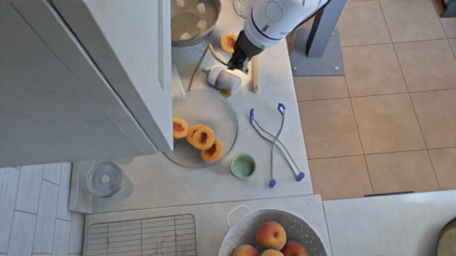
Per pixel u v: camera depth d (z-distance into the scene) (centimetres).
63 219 78.4
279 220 82.5
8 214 59.2
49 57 22.8
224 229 88.0
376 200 90.1
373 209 89.2
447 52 214.3
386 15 226.4
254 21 72.9
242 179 92.9
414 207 89.2
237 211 89.7
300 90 205.7
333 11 172.9
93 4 19.9
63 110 30.5
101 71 25.9
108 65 24.8
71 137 36.9
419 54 214.1
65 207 79.8
